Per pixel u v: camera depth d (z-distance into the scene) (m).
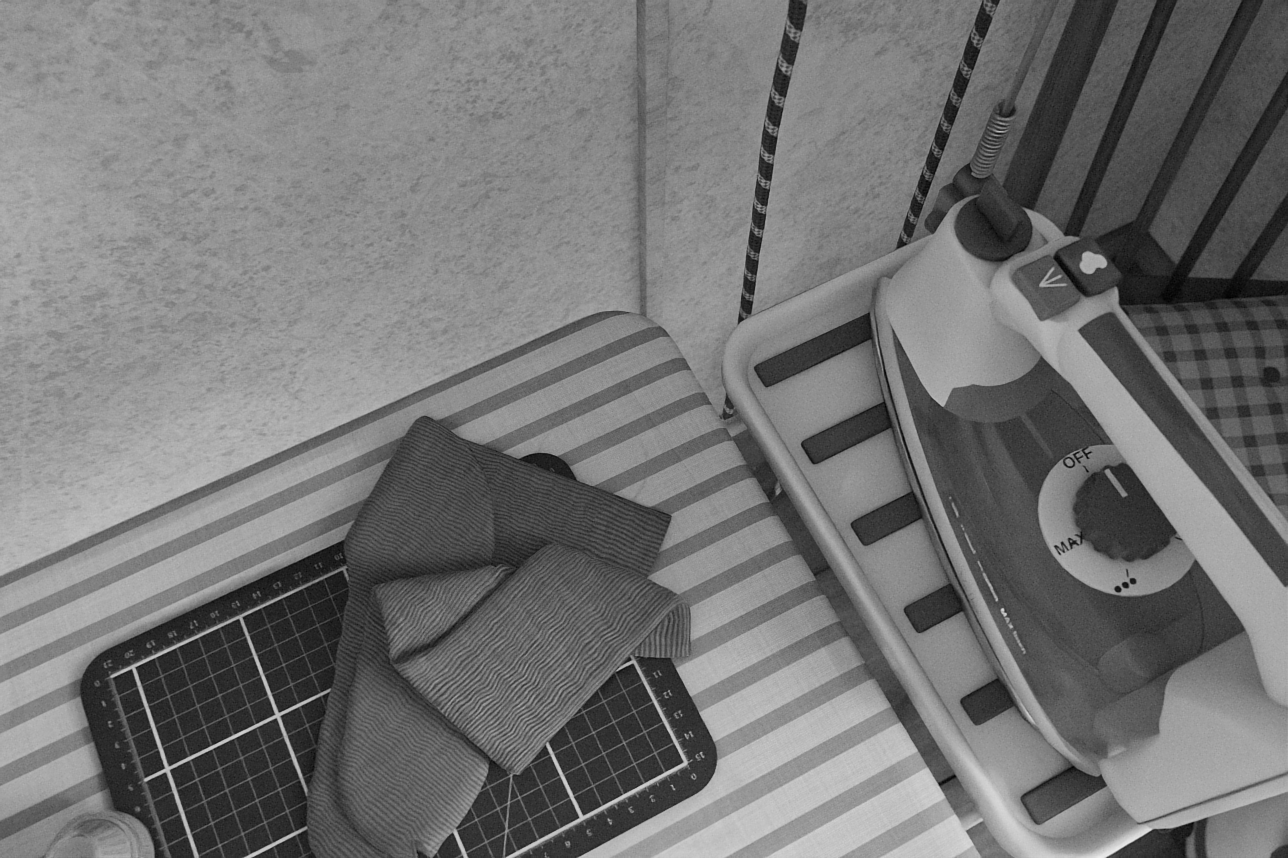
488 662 0.497
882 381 0.577
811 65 0.821
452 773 0.483
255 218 0.682
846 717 0.503
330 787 0.484
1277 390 0.960
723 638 0.517
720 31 0.741
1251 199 1.254
